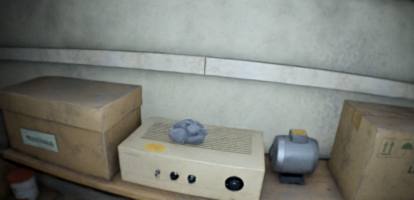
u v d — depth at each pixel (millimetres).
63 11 706
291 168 585
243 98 710
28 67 791
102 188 533
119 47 716
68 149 538
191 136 558
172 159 512
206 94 722
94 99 530
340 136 615
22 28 747
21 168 889
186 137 556
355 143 519
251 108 715
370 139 451
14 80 821
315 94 676
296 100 689
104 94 572
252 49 665
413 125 448
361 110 529
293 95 686
